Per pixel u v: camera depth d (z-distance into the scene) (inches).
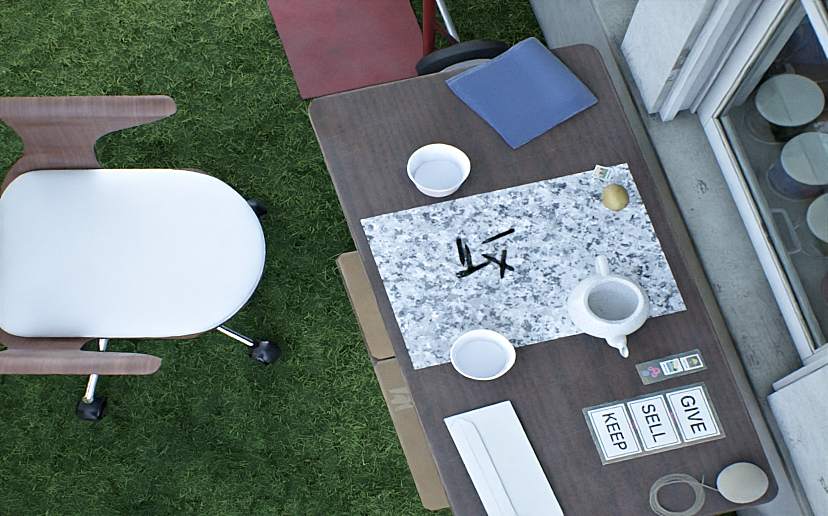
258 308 139.24
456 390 108.76
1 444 136.47
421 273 110.72
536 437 107.98
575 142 113.14
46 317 121.02
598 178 112.45
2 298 122.03
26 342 121.36
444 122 113.47
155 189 123.16
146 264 121.56
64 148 123.40
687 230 113.32
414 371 109.07
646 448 107.71
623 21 116.68
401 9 146.39
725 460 107.63
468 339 108.18
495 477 106.97
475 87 113.89
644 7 105.83
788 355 110.61
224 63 145.14
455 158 111.16
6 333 122.42
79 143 122.58
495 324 109.85
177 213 122.59
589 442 107.91
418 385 108.83
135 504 135.36
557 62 114.05
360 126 113.38
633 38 111.52
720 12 92.88
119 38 145.54
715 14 93.95
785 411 106.13
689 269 110.91
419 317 109.95
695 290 110.52
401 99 113.89
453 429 107.79
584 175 112.50
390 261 110.92
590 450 107.77
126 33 145.72
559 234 111.43
